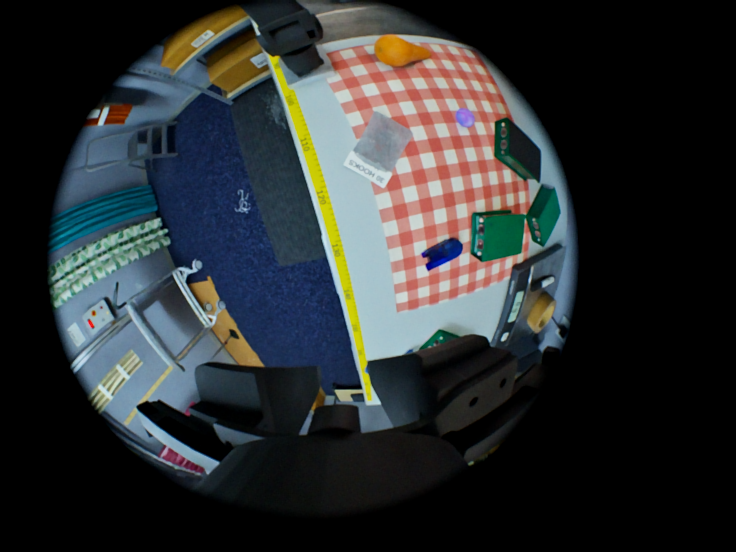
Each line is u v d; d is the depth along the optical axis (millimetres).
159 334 1382
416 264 290
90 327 548
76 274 477
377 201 267
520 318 213
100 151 569
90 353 443
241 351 2171
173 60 258
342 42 145
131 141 758
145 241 1325
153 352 1220
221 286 1698
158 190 1435
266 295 1579
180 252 1688
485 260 206
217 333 2146
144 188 1312
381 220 277
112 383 471
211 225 1424
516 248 174
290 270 1407
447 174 215
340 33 126
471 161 189
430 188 234
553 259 130
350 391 1814
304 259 1334
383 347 390
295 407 59
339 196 280
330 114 225
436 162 213
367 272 321
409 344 369
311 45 118
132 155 815
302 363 1921
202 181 1270
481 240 213
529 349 198
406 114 193
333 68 180
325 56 159
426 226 260
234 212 1318
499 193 188
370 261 311
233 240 1427
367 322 368
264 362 2138
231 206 1303
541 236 138
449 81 130
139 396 782
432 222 255
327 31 123
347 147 243
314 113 229
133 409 610
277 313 1641
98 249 746
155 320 1389
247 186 1207
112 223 922
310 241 1265
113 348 758
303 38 88
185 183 1317
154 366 1155
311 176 276
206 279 1726
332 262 331
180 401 1238
